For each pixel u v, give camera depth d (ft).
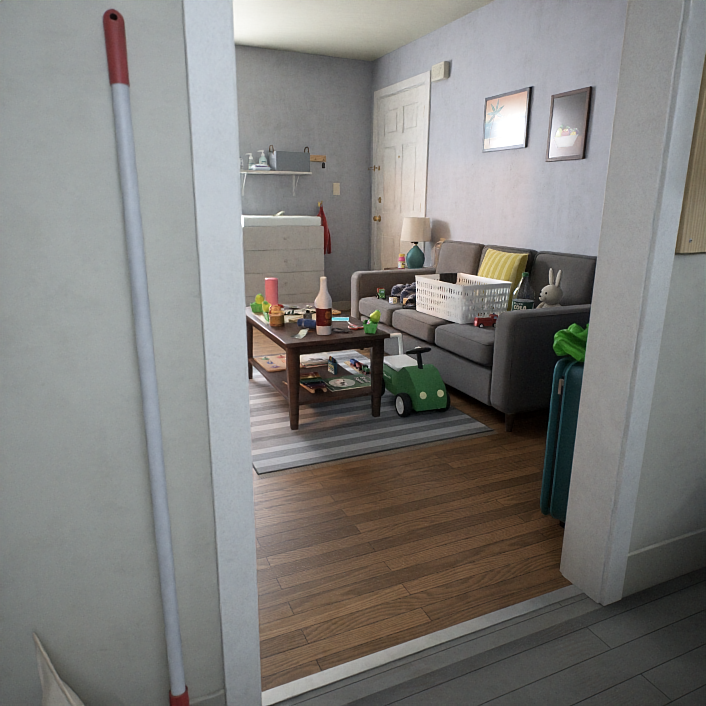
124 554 3.241
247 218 16.000
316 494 7.146
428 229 15.092
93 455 3.037
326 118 17.681
